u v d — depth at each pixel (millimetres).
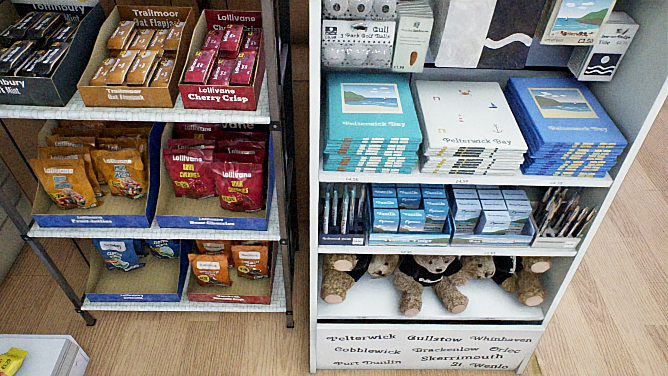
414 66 941
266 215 1141
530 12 836
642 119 878
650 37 861
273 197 1249
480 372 1418
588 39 882
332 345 1290
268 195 1168
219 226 1155
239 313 1526
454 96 1020
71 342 1290
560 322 1547
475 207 1055
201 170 1152
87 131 1171
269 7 732
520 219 1080
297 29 1319
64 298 1541
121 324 1484
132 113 884
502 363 1389
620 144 905
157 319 1501
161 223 1148
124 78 877
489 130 939
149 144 1151
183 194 1220
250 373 1389
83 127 1213
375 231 1053
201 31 997
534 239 1074
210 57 915
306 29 1318
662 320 1567
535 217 1101
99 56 943
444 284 1248
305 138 1411
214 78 888
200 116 887
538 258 1135
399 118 930
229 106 895
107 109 889
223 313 1524
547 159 931
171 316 1510
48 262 1228
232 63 930
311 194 969
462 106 994
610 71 952
